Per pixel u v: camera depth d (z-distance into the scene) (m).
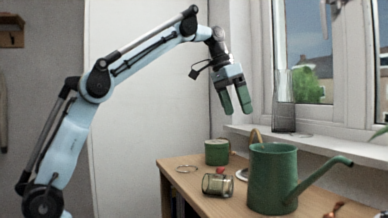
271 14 0.918
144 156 1.041
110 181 0.985
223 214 0.458
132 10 0.996
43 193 0.393
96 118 0.956
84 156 1.817
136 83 1.017
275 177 0.441
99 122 0.961
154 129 1.055
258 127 0.904
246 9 1.002
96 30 0.941
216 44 0.625
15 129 1.605
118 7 0.972
